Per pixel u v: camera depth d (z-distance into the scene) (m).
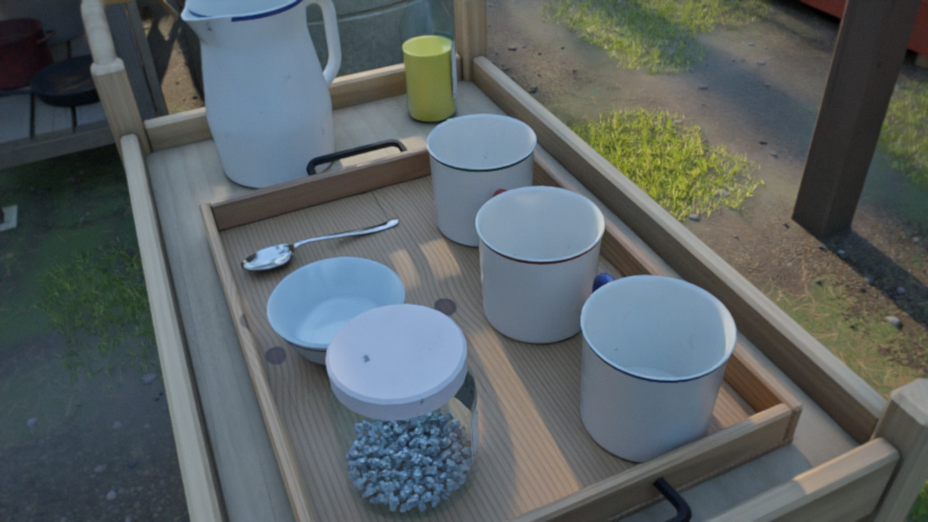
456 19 0.888
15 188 2.118
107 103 0.760
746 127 2.225
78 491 1.320
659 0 3.044
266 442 0.504
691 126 2.217
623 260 0.606
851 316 1.590
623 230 0.672
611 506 0.435
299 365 0.550
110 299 1.724
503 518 0.446
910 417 0.431
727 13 2.917
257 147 0.712
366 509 0.454
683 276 0.620
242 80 0.680
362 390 0.393
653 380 0.422
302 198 0.698
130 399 1.485
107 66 0.747
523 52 2.697
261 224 0.689
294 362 0.552
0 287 1.772
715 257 0.590
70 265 1.826
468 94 0.890
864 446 0.447
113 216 1.989
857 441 0.487
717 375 0.435
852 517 0.466
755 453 0.475
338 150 0.800
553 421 0.501
